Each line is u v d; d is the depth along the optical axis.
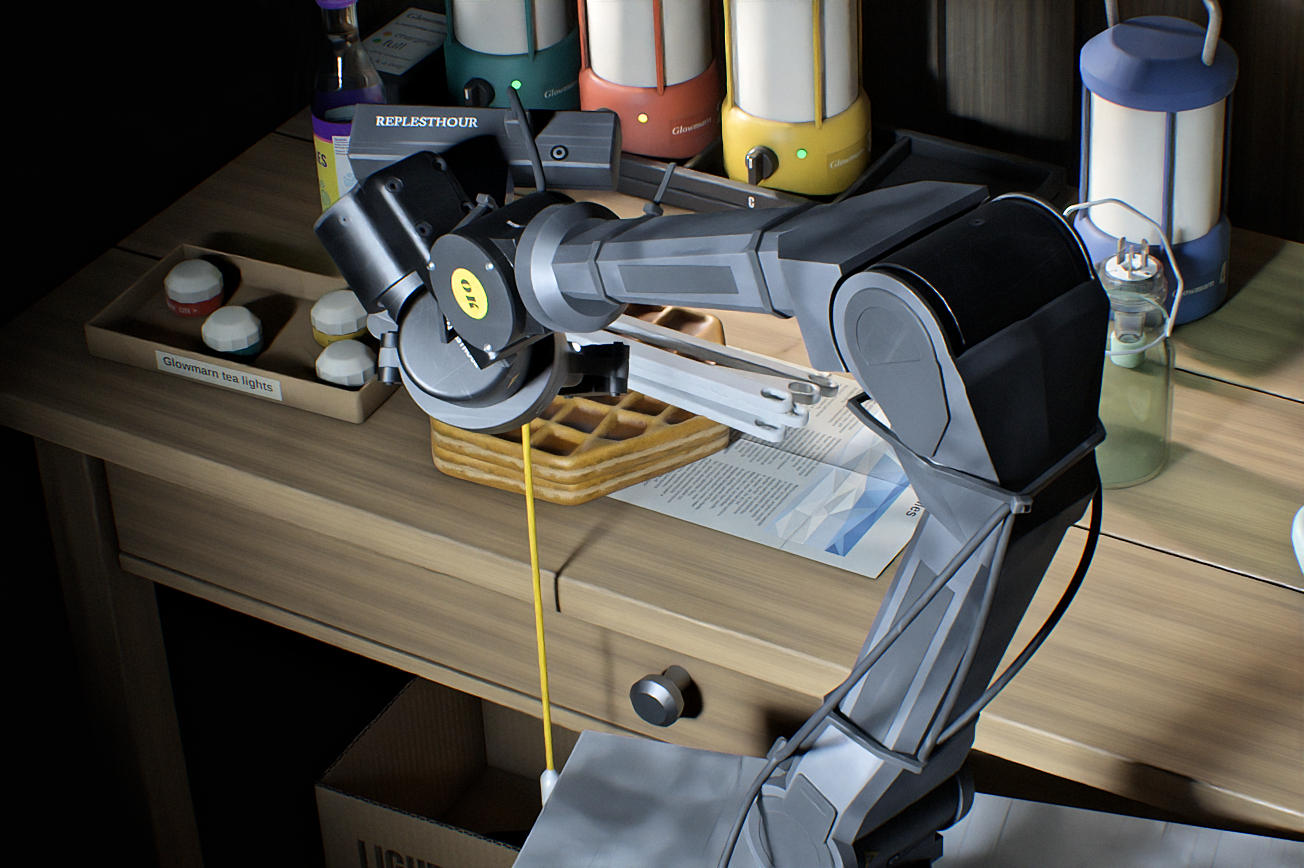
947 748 1.263
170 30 2.479
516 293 1.320
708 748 1.771
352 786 2.233
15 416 1.879
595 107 2.032
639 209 2.021
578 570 1.696
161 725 2.069
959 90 2.104
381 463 1.791
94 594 1.989
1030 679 1.598
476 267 1.326
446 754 2.353
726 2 1.945
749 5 1.931
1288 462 1.749
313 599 1.890
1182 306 1.863
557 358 1.459
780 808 1.305
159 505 1.924
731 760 1.555
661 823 1.517
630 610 1.676
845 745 1.271
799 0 1.916
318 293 1.936
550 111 1.442
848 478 1.754
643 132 2.023
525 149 1.435
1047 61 2.044
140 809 2.089
